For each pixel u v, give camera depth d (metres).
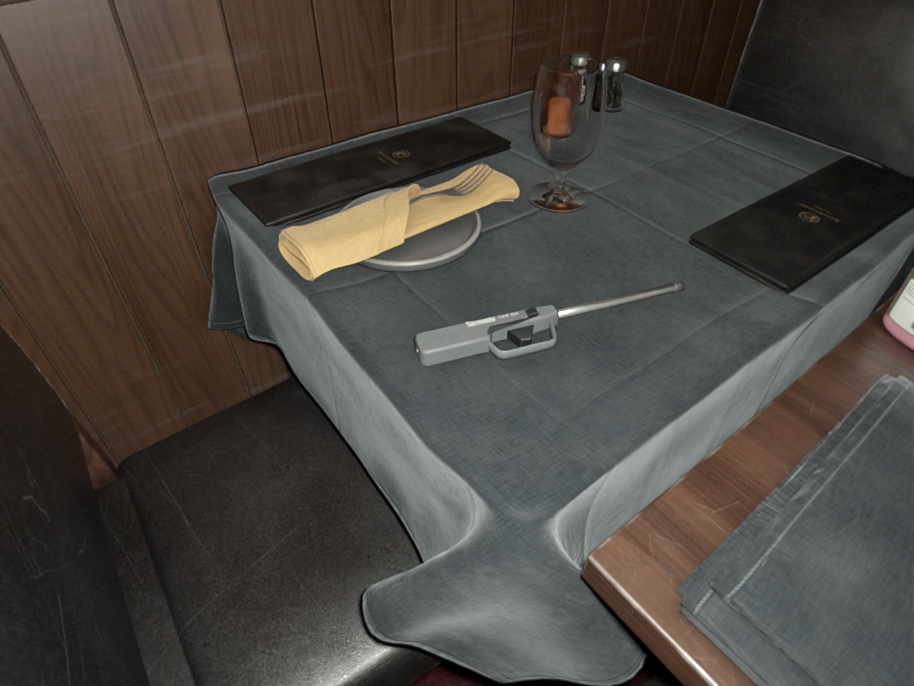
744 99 1.178
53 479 0.472
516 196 0.669
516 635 0.477
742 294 0.564
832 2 0.997
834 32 1.007
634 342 0.512
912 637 0.308
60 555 0.408
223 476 0.719
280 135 0.796
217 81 0.706
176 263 0.804
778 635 0.311
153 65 0.653
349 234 0.566
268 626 0.581
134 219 0.735
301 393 0.826
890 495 0.375
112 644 0.412
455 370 0.485
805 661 0.300
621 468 0.427
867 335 0.521
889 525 0.360
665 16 1.144
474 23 0.886
